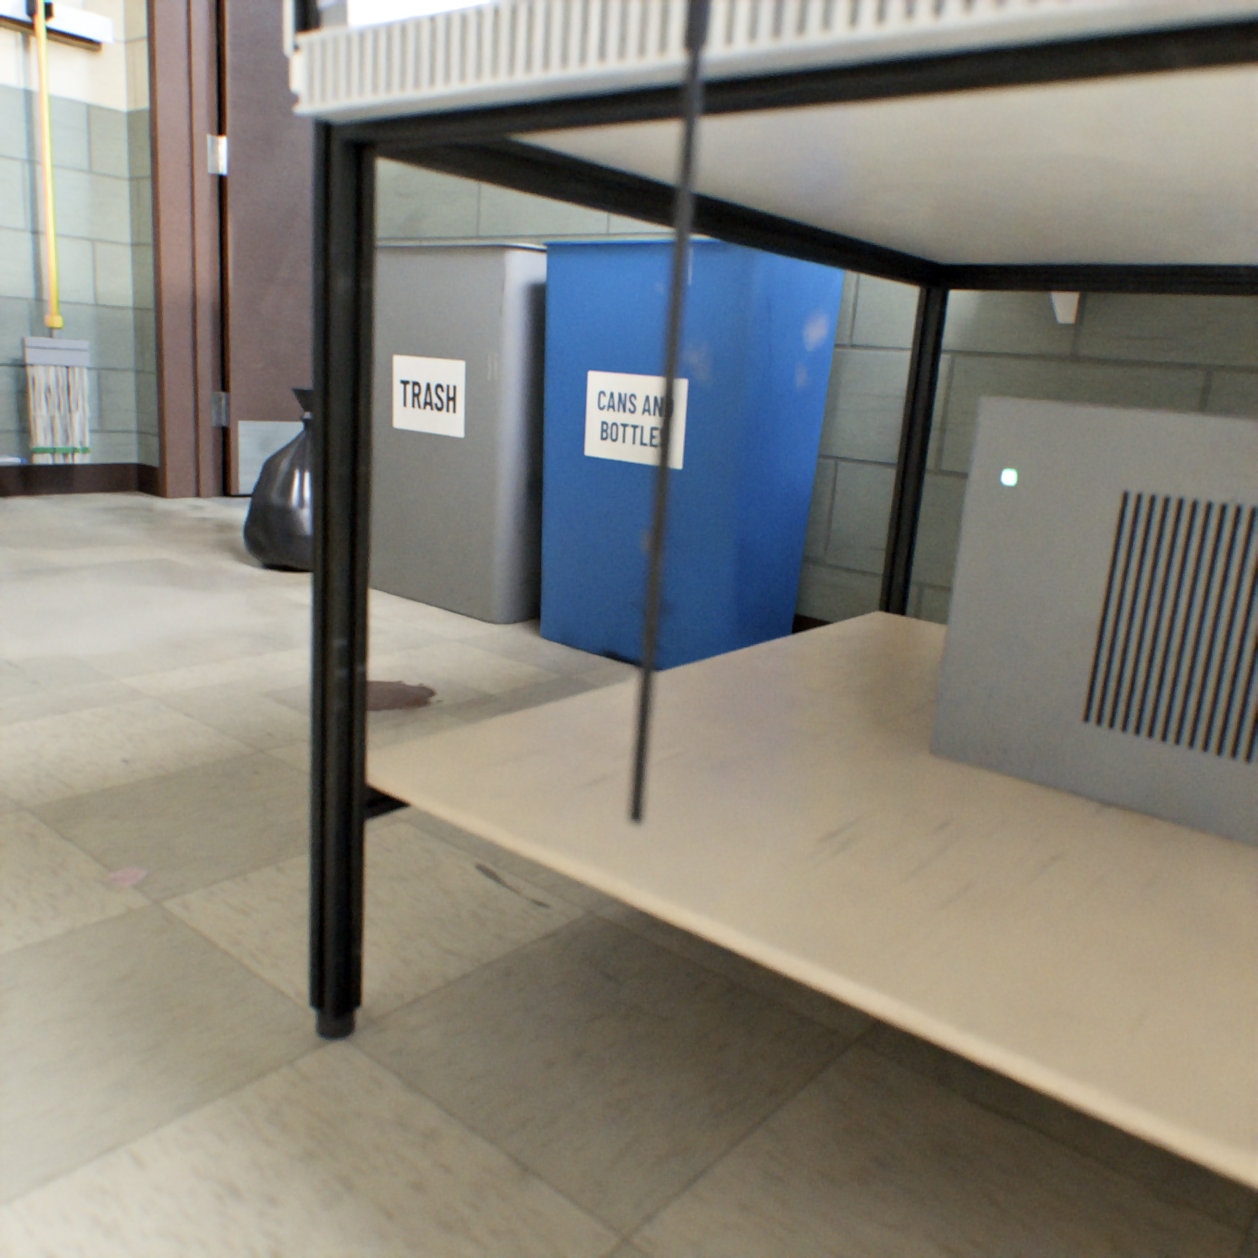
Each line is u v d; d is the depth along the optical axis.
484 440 2.225
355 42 0.645
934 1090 0.883
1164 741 0.865
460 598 2.351
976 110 0.651
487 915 1.105
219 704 1.674
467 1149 0.778
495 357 2.167
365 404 0.784
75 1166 0.735
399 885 1.153
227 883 1.130
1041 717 0.924
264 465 2.641
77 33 3.256
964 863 0.768
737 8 0.487
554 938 1.071
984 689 0.952
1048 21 0.415
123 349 3.655
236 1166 0.746
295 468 2.607
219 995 0.938
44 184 3.238
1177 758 0.861
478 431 2.232
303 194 3.720
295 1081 0.836
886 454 1.983
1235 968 0.651
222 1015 0.910
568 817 0.795
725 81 0.540
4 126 3.257
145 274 3.569
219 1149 0.761
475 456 2.250
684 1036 0.929
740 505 1.864
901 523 1.564
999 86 0.481
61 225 3.432
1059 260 1.337
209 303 3.644
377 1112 0.809
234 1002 0.929
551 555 2.154
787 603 2.045
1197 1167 0.816
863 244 1.290
